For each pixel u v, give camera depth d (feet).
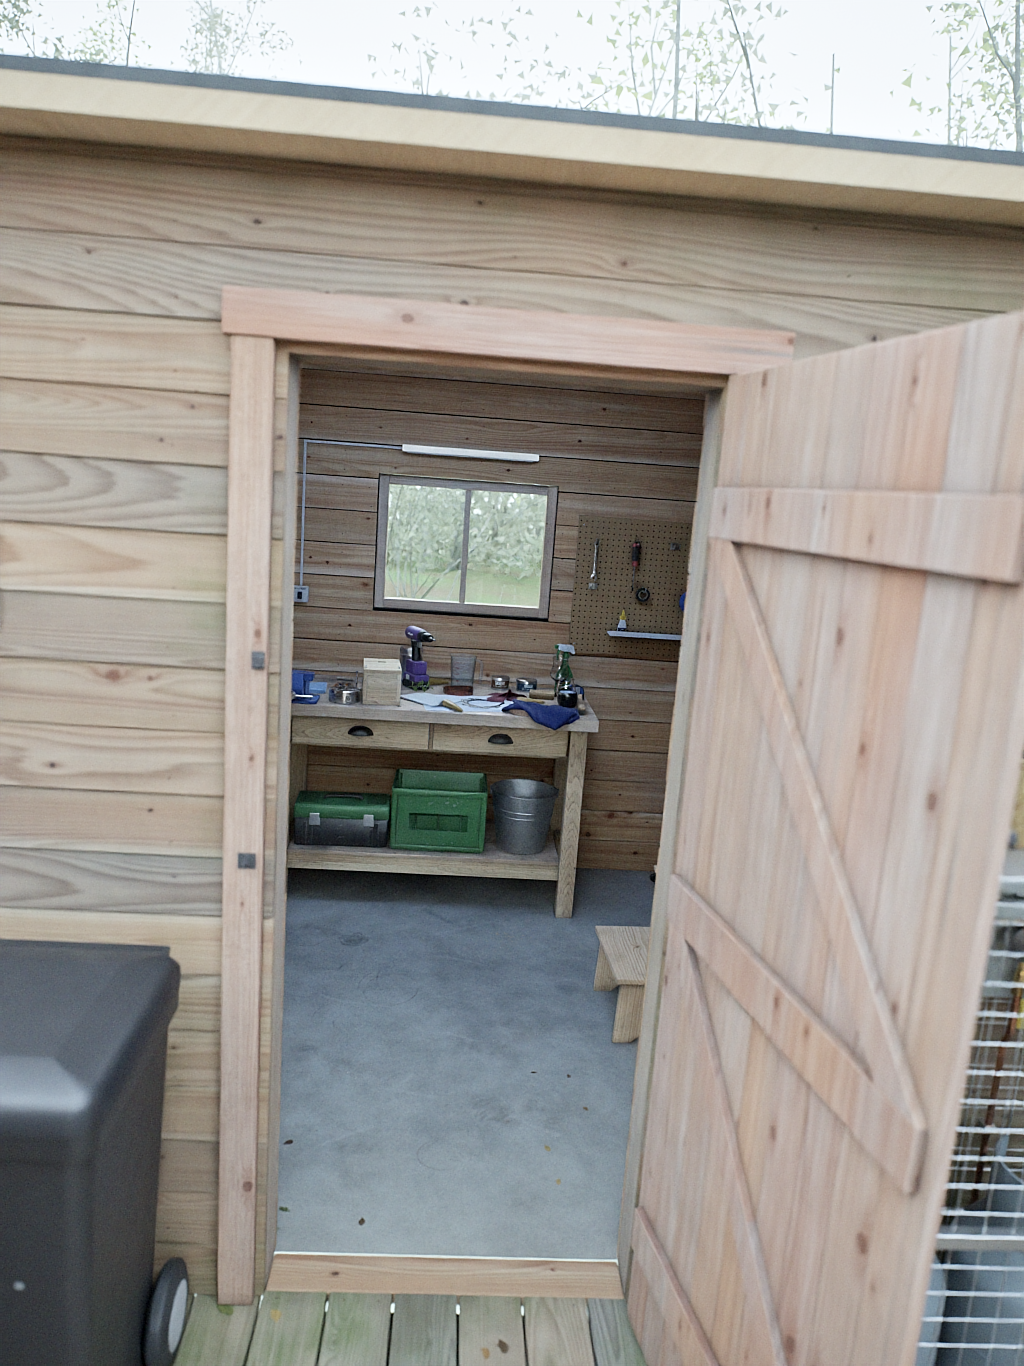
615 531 14.500
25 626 6.055
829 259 5.854
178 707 6.199
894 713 4.173
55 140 5.518
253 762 6.188
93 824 6.324
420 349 5.748
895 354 4.229
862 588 4.427
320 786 15.151
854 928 4.344
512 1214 8.044
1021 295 5.944
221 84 5.084
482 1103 9.468
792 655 5.018
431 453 14.109
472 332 5.727
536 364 5.891
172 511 5.952
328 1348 6.686
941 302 5.926
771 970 5.125
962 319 5.955
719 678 5.847
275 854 6.474
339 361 6.091
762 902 5.263
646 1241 6.593
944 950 3.825
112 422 5.839
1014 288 5.935
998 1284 5.983
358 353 5.830
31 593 6.023
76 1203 4.798
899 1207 4.058
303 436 14.107
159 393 5.824
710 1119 5.697
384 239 5.710
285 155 5.530
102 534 5.973
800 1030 4.739
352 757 15.080
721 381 5.961
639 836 15.560
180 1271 6.498
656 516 14.572
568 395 14.165
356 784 15.172
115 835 6.343
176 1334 6.441
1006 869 4.821
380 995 11.320
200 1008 6.612
